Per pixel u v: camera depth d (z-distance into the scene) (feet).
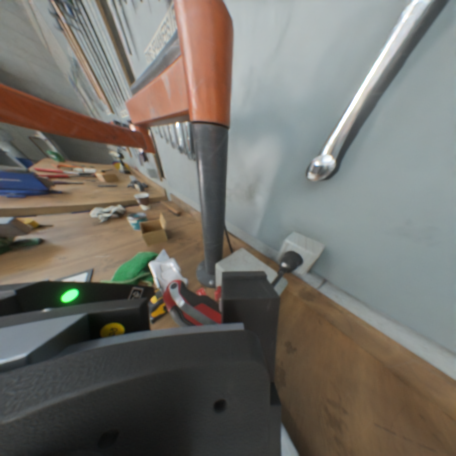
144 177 4.669
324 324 1.025
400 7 0.509
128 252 1.534
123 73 2.321
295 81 0.693
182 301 0.381
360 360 0.892
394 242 0.637
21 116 0.812
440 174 0.522
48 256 1.438
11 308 0.175
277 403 0.169
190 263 1.449
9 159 11.884
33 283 0.185
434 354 0.779
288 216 0.958
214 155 0.613
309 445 0.656
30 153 17.503
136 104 1.081
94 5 2.119
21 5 7.804
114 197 3.041
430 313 0.670
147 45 1.544
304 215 0.869
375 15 0.534
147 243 1.627
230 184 1.315
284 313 1.059
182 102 0.631
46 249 1.520
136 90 1.053
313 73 0.645
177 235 1.908
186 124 1.417
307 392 0.753
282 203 0.956
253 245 1.493
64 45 4.744
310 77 0.654
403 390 0.836
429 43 0.490
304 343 0.912
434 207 0.549
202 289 1.179
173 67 0.596
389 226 0.627
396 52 0.469
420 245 0.599
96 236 1.757
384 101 0.544
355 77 0.573
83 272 1.270
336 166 0.672
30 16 7.342
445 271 0.594
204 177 0.678
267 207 1.071
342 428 0.701
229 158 1.194
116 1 1.686
